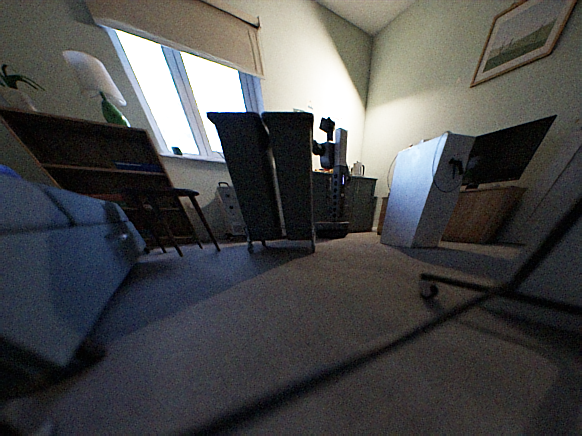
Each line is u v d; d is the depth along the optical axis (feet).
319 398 0.966
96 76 4.021
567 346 1.323
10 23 3.699
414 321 1.651
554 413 0.882
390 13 5.829
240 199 3.955
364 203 9.023
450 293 2.224
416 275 2.891
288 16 5.388
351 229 9.641
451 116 5.947
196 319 1.719
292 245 5.908
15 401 0.726
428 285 1.969
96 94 4.466
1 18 3.637
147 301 2.095
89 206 2.471
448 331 1.506
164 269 3.362
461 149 3.844
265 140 3.647
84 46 4.186
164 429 0.832
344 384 1.044
